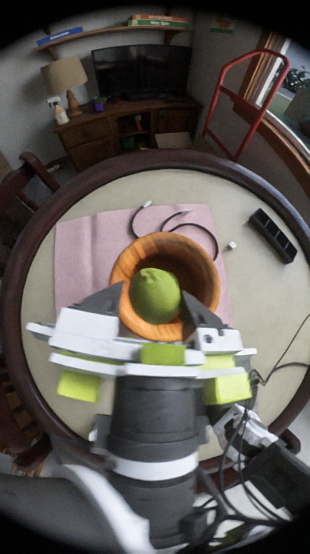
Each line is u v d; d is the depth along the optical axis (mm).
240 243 385
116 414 71
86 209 389
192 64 444
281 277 375
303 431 285
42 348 333
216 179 415
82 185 369
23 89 322
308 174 374
